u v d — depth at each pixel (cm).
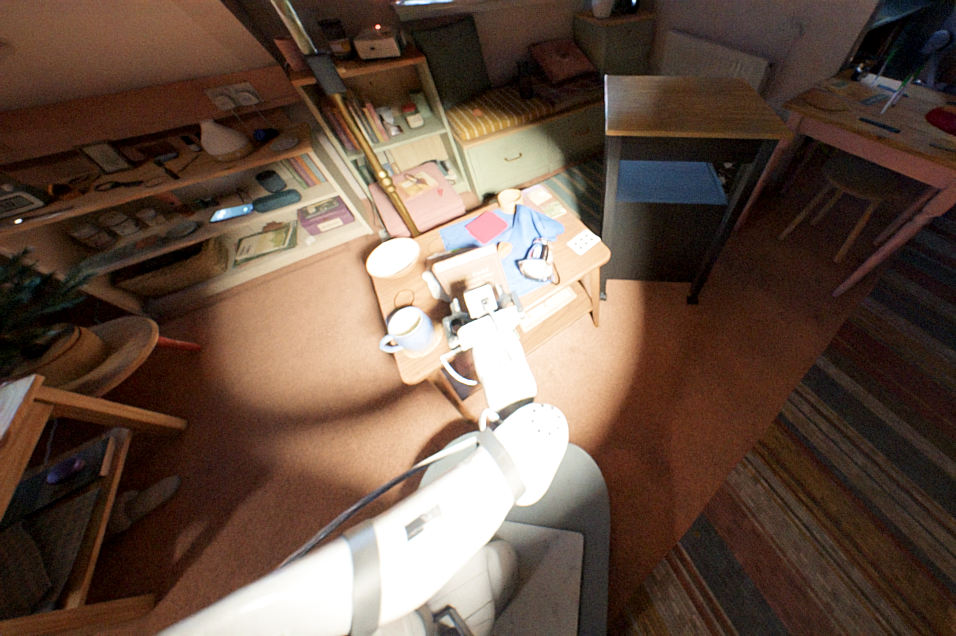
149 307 130.7
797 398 112.4
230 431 104.9
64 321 133.2
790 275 151.7
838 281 149.3
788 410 109.6
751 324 133.3
